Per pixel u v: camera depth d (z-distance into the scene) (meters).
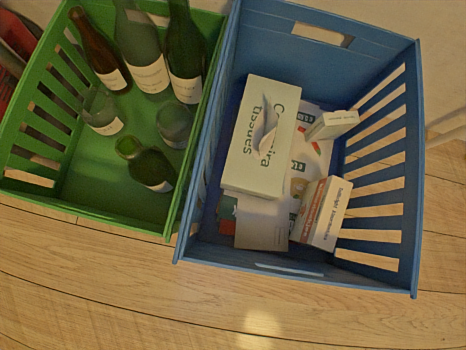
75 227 0.522
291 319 0.527
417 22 0.356
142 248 0.528
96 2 0.417
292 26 0.404
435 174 0.629
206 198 0.545
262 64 0.518
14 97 0.345
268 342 0.512
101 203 0.522
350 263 0.449
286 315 0.528
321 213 0.421
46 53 0.379
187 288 0.520
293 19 0.390
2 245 0.496
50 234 0.513
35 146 0.411
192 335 0.501
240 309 0.522
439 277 0.575
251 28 0.426
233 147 0.478
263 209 0.529
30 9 0.478
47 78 0.399
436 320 0.553
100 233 0.525
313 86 0.559
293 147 0.564
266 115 0.498
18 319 0.467
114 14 0.443
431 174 0.627
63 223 0.521
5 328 0.458
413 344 0.537
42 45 0.365
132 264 0.519
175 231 0.412
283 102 0.508
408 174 0.347
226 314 0.517
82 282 0.501
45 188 0.463
